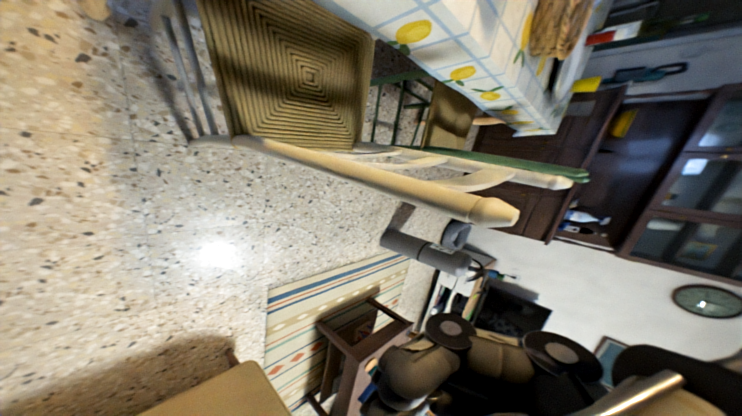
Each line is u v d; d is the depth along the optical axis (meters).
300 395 1.808
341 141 0.669
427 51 0.455
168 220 0.826
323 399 1.795
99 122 0.639
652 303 1.910
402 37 0.414
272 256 1.178
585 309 2.202
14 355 0.689
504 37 0.468
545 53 0.564
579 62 0.836
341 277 1.619
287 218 1.157
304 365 1.699
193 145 0.759
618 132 1.707
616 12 3.189
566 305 2.296
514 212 0.168
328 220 1.350
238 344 1.232
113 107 0.646
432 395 0.064
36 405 0.764
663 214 1.586
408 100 1.442
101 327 0.807
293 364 1.606
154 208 0.788
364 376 1.431
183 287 0.942
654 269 1.881
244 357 1.293
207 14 0.393
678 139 1.708
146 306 0.877
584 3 0.565
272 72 0.481
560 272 2.296
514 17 0.466
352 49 0.583
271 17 0.446
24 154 0.576
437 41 0.417
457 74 0.544
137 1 0.609
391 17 0.359
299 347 1.583
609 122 1.628
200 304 1.015
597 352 2.164
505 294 2.455
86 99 0.610
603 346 2.140
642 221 1.654
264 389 0.982
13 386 0.711
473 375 0.060
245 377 1.024
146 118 0.697
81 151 0.636
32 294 0.669
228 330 1.159
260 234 1.089
